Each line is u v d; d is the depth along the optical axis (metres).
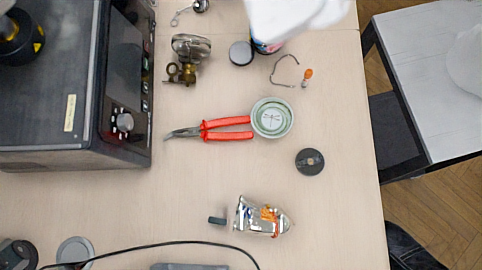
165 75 0.864
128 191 0.795
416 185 1.746
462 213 1.712
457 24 0.924
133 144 0.719
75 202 0.790
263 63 0.872
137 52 0.770
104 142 0.642
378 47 0.945
